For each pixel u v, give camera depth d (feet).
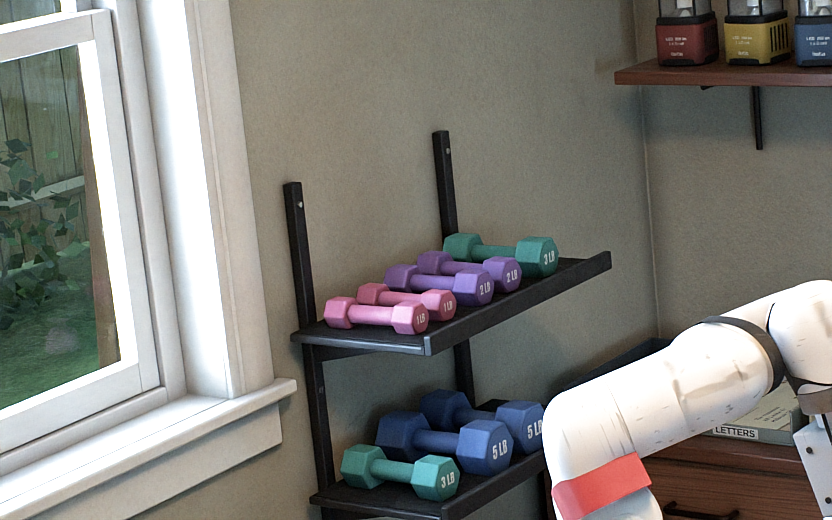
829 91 11.557
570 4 11.598
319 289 9.962
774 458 10.515
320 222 9.940
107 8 9.150
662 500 11.026
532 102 11.346
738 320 6.122
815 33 10.929
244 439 9.514
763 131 11.853
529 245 10.175
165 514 9.187
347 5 10.013
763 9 11.225
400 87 10.387
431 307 9.572
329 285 10.021
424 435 10.079
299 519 9.937
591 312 11.956
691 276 12.361
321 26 9.865
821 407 6.022
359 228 10.184
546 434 6.028
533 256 10.146
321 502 9.831
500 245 11.174
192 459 9.239
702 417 5.983
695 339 6.050
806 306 5.990
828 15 10.893
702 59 11.395
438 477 9.557
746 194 12.014
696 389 5.956
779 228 11.944
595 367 12.025
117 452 8.881
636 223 12.306
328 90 9.933
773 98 11.766
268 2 9.550
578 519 6.000
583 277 10.209
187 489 9.233
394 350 9.345
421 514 9.497
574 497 5.991
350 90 10.068
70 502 8.653
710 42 11.459
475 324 9.487
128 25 9.184
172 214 9.409
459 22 10.759
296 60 9.732
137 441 9.019
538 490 11.610
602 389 6.000
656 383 5.973
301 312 9.814
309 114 9.830
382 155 10.300
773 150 11.845
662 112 12.205
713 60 11.504
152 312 9.446
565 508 6.056
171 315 9.508
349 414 10.202
